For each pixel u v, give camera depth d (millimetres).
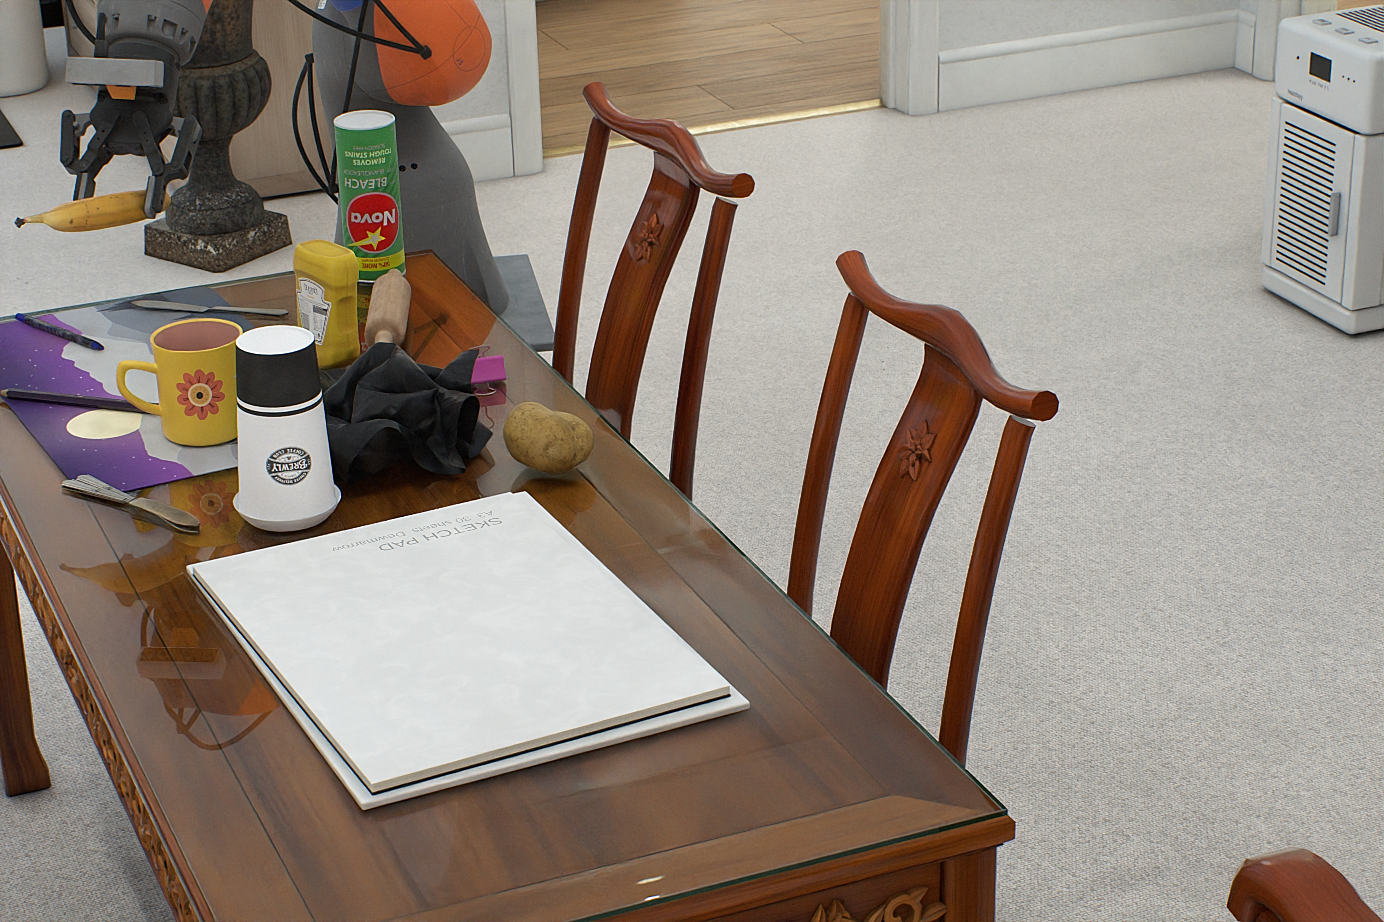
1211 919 2849
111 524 2495
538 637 2225
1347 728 3202
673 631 2251
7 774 3115
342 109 3394
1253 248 4703
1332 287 4317
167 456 2613
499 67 5077
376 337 2816
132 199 2675
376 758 2053
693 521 2473
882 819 2002
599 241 4810
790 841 1978
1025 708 3262
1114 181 5048
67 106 5635
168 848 2006
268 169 5029
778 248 4756
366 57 3301
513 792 2050
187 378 2598
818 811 2015
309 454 2432
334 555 2372
